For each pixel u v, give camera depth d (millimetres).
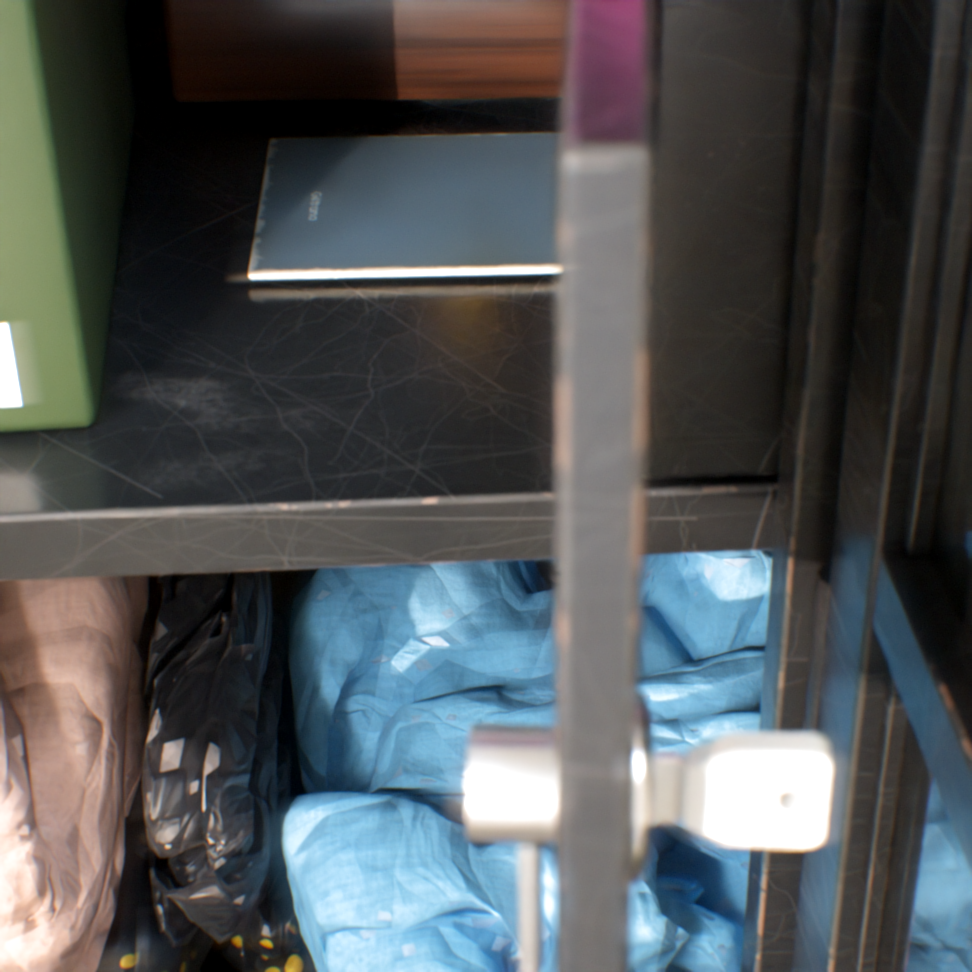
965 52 413
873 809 531
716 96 499
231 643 748
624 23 240
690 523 566
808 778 298
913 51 427
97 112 629
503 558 571
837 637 529
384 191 687
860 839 541
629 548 244
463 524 563
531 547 569
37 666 710
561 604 250
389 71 731
